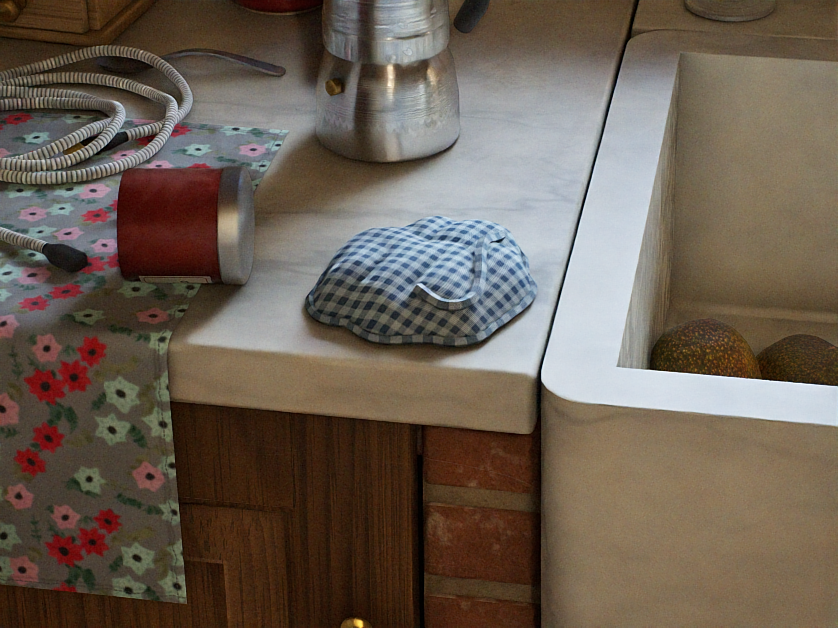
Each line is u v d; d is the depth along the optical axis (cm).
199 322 118.1
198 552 125.4
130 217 117.7
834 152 153.0
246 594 126.5
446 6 133.9
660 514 113.1
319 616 125.8
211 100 144.7
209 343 116.1
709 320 141.4
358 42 132.1
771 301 159.7
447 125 136.2
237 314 118.9
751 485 111.0
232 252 117.7
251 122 141.5
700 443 110.3
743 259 158.5
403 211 129.8
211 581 126.2
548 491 115.1
